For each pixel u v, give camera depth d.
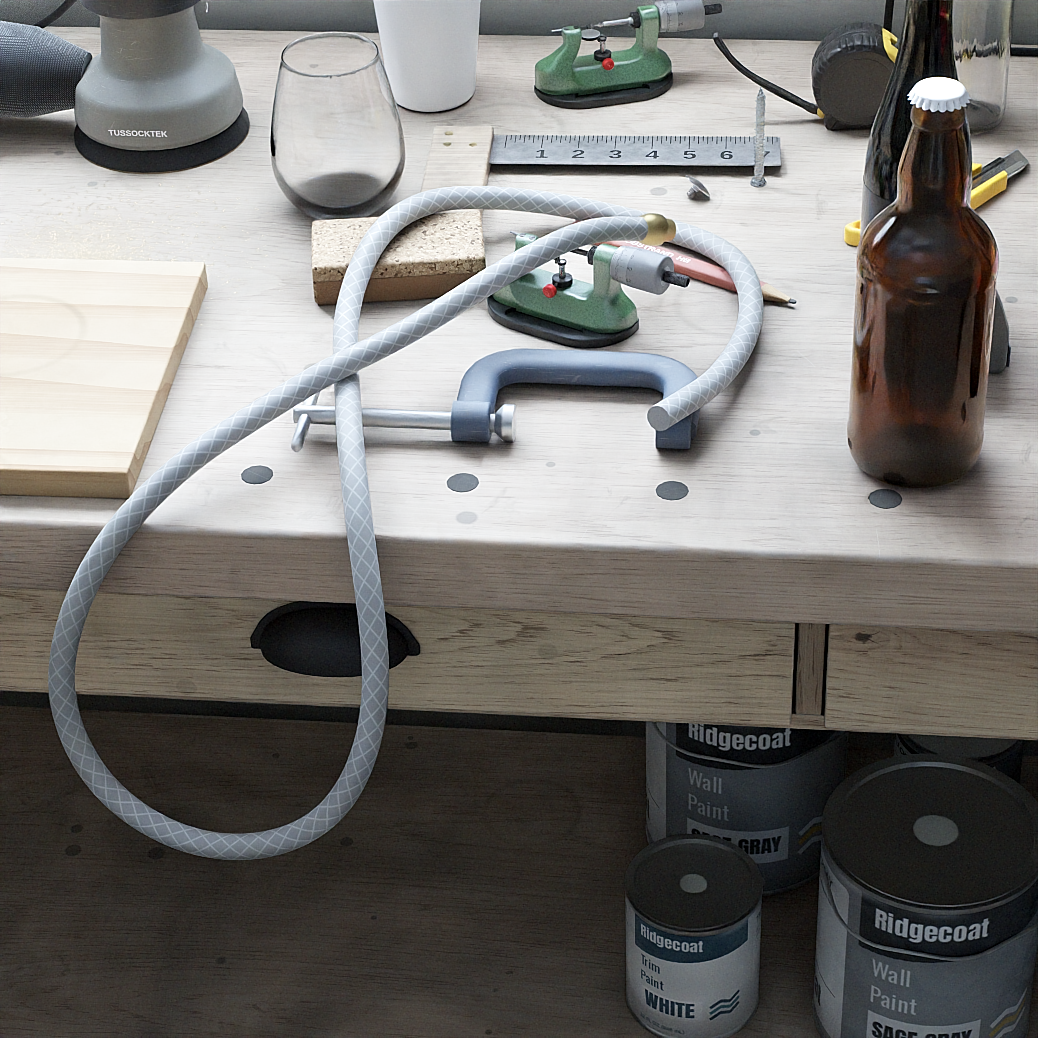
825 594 1.415
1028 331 1.575
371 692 1.418
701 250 1.647
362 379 1.556
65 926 2.106
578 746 2.264
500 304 1.610
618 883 2.125
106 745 2.287
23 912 2.121
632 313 1.581
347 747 2.274
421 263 1.612
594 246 1.570
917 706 1.527
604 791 2.216
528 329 1.589
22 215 1.735
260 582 1.455
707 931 1.909
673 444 1.475
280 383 1.556
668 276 1.545
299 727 2.298
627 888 1.945
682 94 1.846
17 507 1.461
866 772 1.935
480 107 1.841
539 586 1.434
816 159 1.761
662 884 1.952
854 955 1.887
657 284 1.544
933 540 1.406
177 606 1.546
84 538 1.450
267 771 2.252
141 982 2.052
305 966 2.060
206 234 1.706
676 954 1.926
